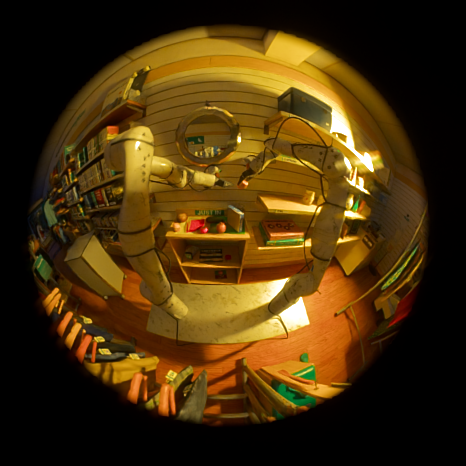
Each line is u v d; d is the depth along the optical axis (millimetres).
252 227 1078
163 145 633
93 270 539
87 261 488
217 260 1056
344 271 1259
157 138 590
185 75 274
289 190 876
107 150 103
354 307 670
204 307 498
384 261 774
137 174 154
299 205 749
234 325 422
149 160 175
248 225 1088
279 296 413
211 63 211
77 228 808
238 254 1136
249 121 565
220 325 421
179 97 409
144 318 789
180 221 882
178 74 253
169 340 663
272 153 442
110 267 863
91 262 546
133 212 170
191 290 575
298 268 1477
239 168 779
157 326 359
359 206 771
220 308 500
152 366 162
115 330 484
